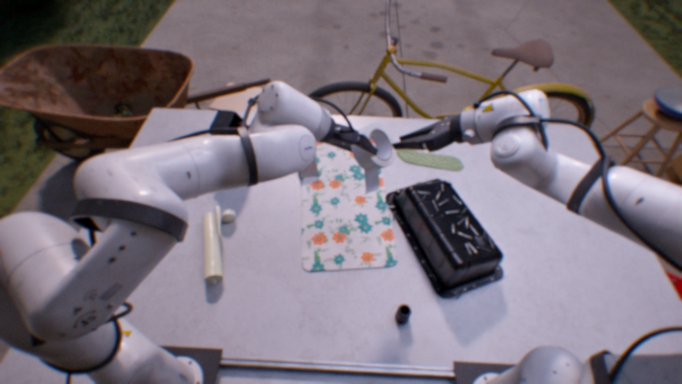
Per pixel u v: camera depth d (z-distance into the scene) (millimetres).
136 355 589
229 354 899
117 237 358
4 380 855
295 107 606
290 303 983
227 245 1095
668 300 1004
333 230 1130
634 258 1086
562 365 578
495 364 868
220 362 868
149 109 2102
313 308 975
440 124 724
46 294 344
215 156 491
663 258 408
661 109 2034
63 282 346
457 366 864
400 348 913
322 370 874
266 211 1177
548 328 950
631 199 432
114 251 359
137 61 2075
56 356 457
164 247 403
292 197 1215
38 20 3595
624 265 1071
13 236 384
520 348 918
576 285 1028
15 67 1904
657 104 2046
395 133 1425
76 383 853
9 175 2300
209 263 1001
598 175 517
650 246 414
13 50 3217
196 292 999
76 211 381
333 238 1111
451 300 995
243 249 1087
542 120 542
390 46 1568
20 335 413
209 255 1017
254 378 865
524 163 544
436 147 694
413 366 868
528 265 1066
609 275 1050
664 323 963
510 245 1109
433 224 997
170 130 1417
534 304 991
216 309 970
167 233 396
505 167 557
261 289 1007
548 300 999
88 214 368
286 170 545
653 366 453
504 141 560
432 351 910
